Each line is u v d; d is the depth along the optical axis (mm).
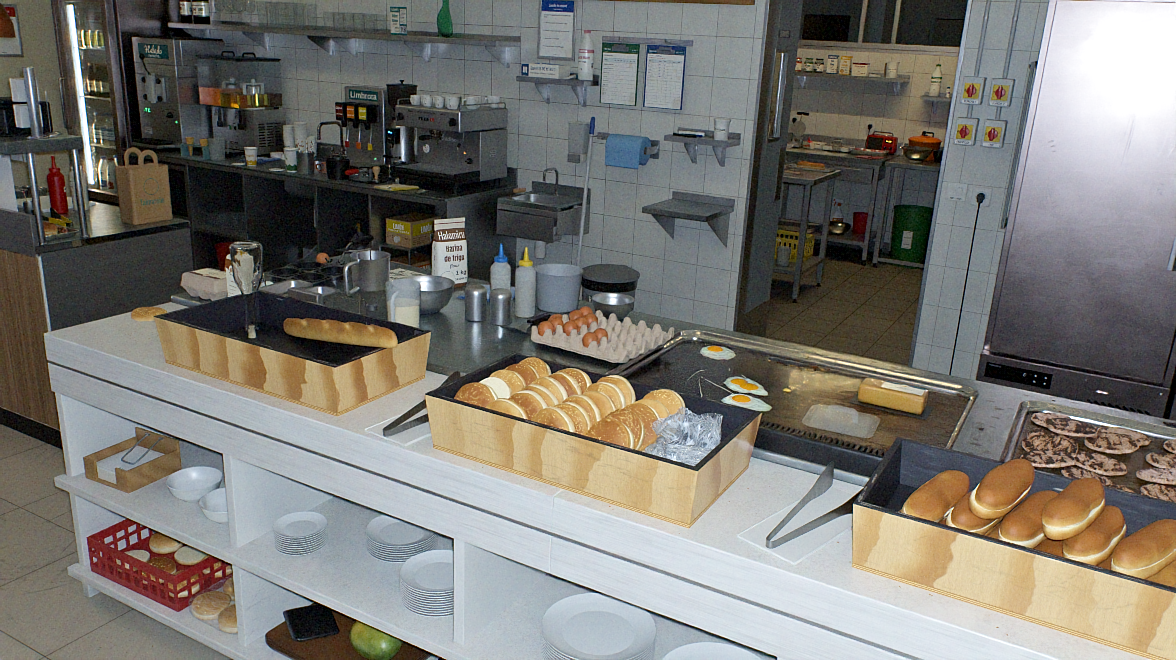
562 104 5269
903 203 8335
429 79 5686
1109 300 3549
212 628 2635
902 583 1636
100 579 2836
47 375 3744
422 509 2078
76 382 2655
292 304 2664
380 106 5664
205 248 6221
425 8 5571
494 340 2749
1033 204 3598
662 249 5182
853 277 7553
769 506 1885
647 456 1775
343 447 2158
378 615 2218
